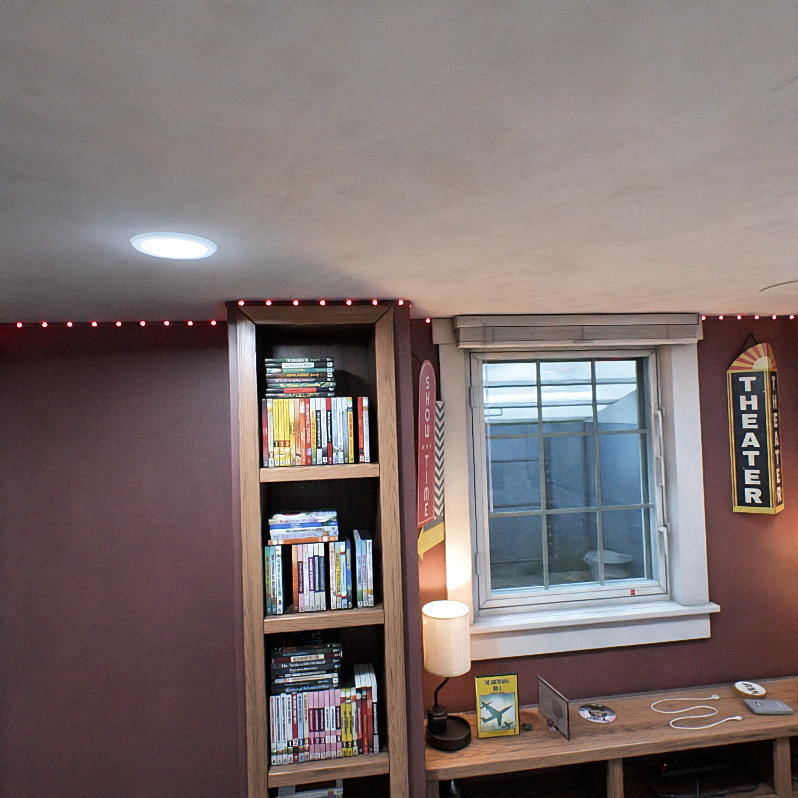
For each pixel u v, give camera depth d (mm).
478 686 1700
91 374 1724
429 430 1708
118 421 1731
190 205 804
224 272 1182
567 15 438
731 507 2008
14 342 1696
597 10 434
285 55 476
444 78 516
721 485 2006
